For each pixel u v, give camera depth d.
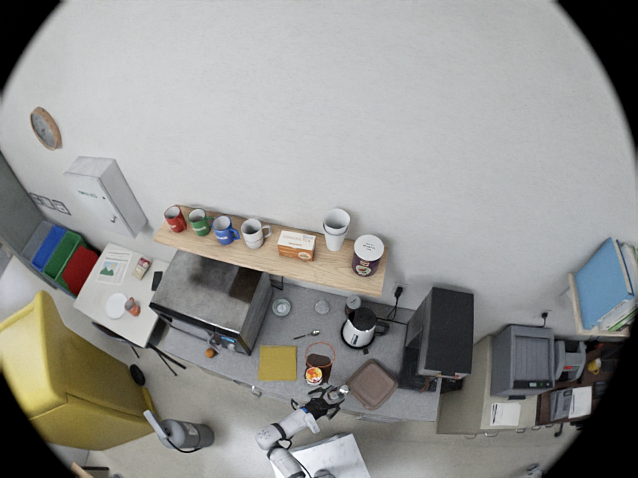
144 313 1.703
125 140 1.090
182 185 1.234
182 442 1.335
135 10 0.610
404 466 1.656
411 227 1.067
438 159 0.812
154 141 1.057
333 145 0.885
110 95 0.902
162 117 0.949
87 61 0.776
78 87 0.886
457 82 0.613
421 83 0.651
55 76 0.844
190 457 1.704
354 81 0.703
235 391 2.083
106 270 1.894
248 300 1.291
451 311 1.080
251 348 1.399
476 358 1.643
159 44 0.709
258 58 0.709
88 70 0.811
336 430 1.888
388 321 1.509
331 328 1.499
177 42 0.699
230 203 1.244
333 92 0.745
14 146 1.410
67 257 2.156
